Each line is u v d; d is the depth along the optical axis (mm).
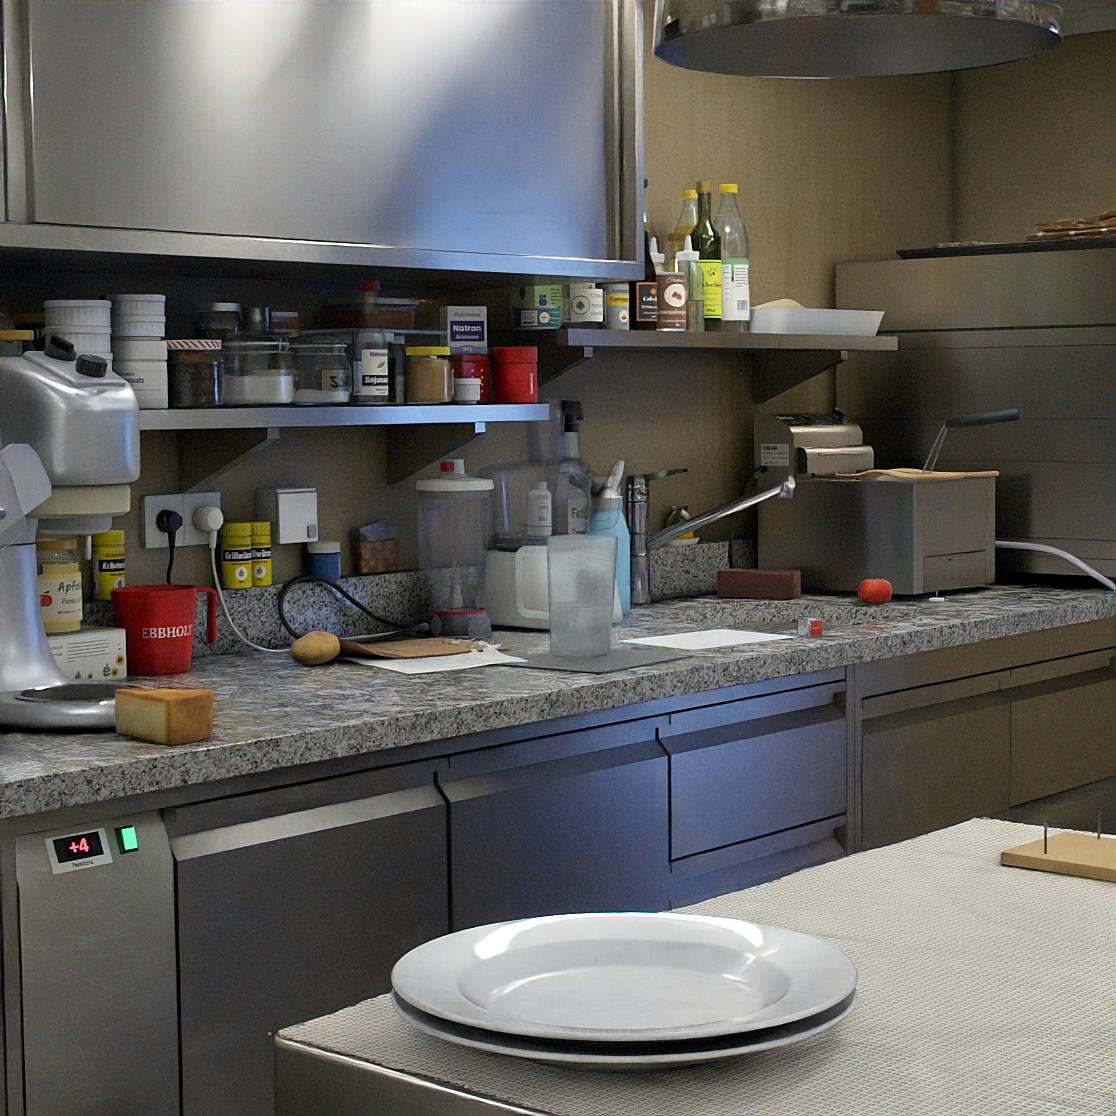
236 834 2700
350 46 3211
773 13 1310
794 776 3595
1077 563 4464
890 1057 1355
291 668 3341
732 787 3465
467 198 3456
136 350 3133
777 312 4314
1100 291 4438
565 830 3157
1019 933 1661
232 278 3563
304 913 2774
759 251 4682
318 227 3178
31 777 2403
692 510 4541
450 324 3725
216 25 3018
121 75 2899
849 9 1295
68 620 3152
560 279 3698
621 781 3251
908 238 5131
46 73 2809
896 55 1546
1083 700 4356
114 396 2743
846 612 4224
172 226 2975
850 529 4395
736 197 4612
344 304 3674
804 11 1302
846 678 3704
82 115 2855
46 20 2806
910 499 4299
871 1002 1478
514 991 1440
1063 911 1729
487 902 3036
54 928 2481
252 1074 2719
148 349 3140
